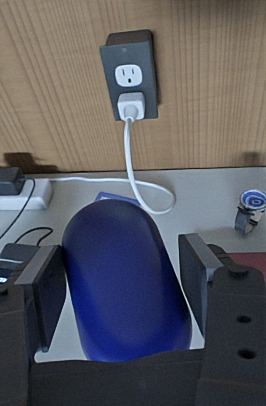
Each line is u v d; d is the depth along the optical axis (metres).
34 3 0.435
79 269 0.114
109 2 0.423
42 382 0.053
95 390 0.050
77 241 0.119
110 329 0.103
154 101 0.469
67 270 0.118
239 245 0.497
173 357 0.058
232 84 0.487
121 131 0.576
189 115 0.535
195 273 0.100
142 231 0.120
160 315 0.105
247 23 0.423
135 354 0.100
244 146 0.569
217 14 0.419
